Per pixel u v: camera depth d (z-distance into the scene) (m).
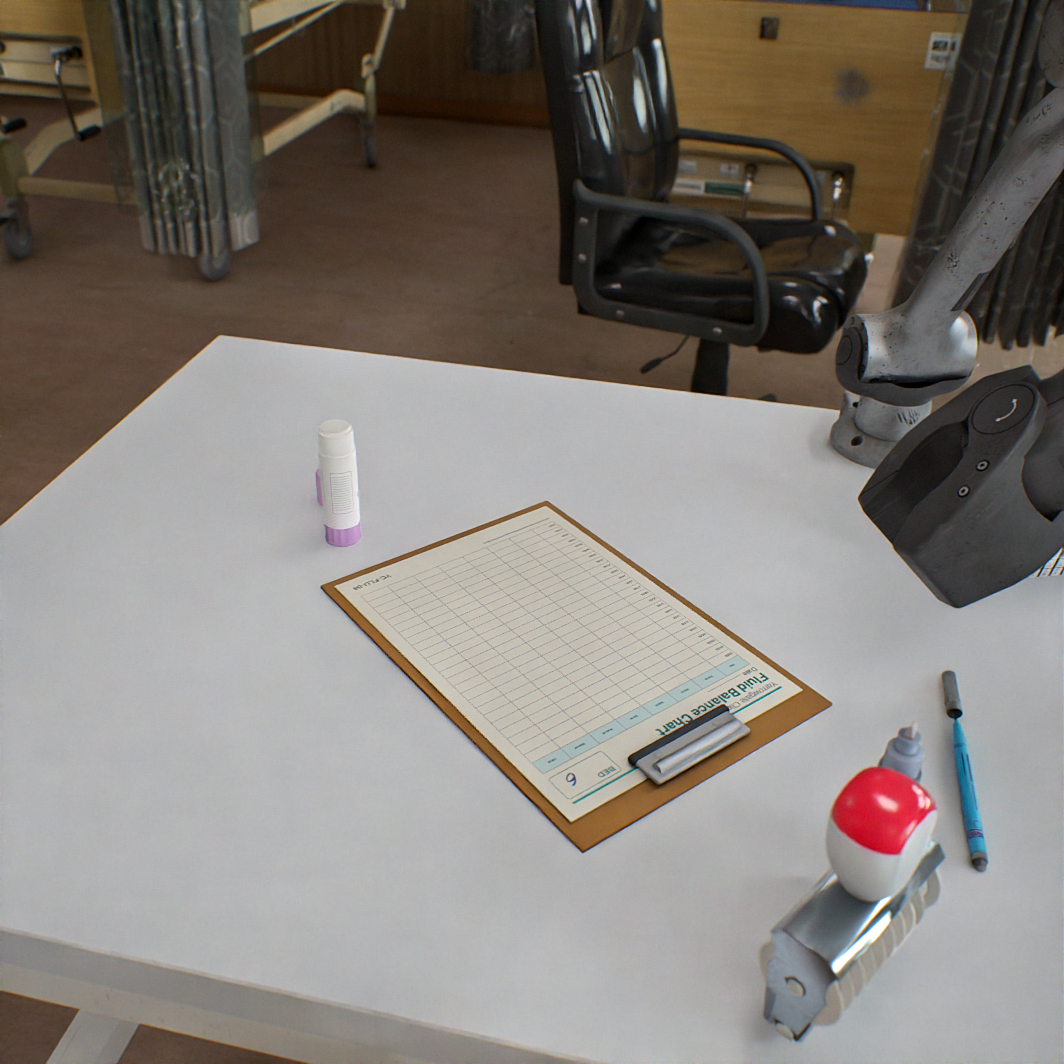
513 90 5.155
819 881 0.574
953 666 0.828
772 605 0.885
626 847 0.678
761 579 0.914
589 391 1.194
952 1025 0.585
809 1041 0.575
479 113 5.239
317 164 4.624
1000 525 0.646
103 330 3.176
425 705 0.778
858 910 0.552
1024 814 0.708
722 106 2.843
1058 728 0.775
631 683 0.797
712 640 0.840
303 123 3.924
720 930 0.630
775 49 2.746
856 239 2.366
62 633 0.834
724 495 1.023
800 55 2.740
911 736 0.607
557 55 1.981
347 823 0.688
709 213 2.006
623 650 0.828
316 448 1.076
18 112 5.212
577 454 1.080
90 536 0.941
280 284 3.503
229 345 1.268
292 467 1.045
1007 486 0.637
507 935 0.624
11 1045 1.380
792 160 2.412
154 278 3.518
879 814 0.521
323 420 1.124
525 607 0.868
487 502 1.003
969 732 0.770
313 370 1.220
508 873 0.659
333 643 0.832
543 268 3.681
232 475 1.030
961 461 0.651
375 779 0.719
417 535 0.955
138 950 0.610
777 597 0.894
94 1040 1.150
